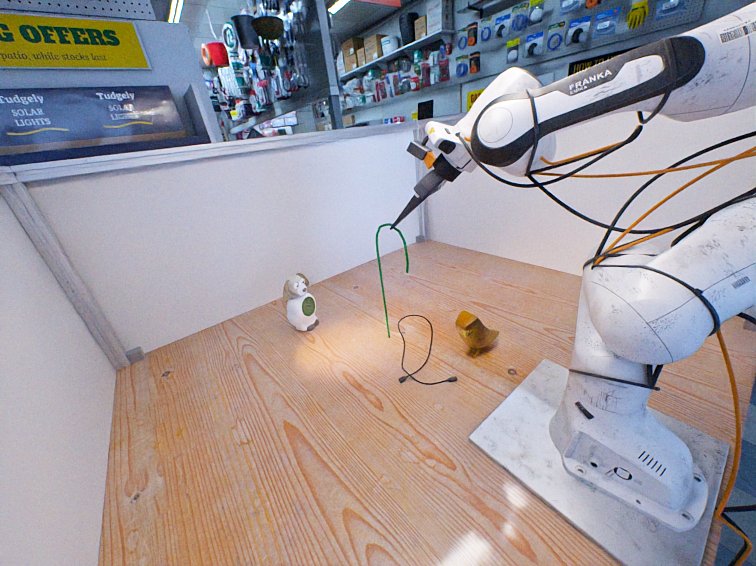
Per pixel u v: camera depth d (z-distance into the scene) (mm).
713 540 433
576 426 512
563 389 685
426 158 625
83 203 854
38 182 791
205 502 568
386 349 907
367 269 1473
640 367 437
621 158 939
